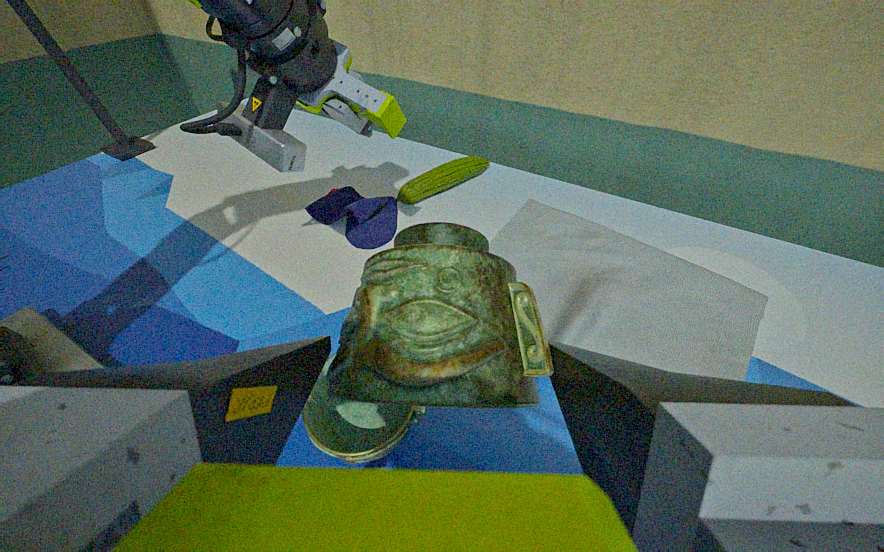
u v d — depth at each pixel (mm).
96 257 397
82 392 51
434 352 90
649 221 463
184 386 58
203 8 201
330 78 274
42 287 364
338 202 465
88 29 741
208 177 526
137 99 859
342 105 280
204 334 325
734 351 319
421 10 521
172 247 412
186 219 451
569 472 247
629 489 58
